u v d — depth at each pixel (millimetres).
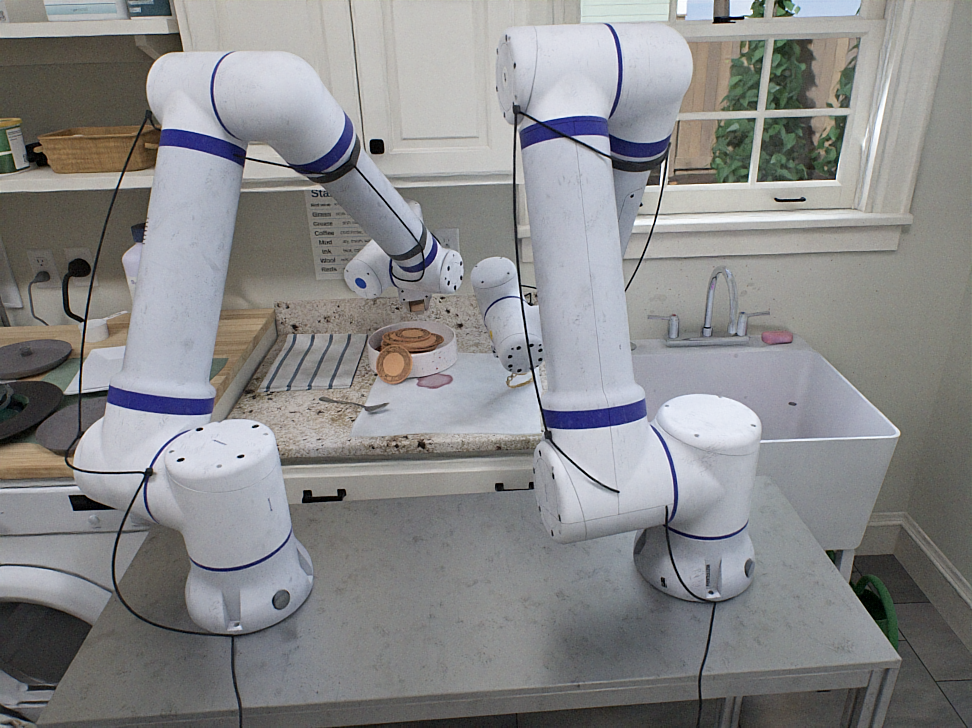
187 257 1104
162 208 1099
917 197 1998
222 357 1774
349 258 2026
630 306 2113
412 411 1660
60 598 1440
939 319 2159
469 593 1158
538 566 1211
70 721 962
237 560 1058
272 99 1038
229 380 1694
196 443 1059
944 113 1903
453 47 1489
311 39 1476
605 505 1013
